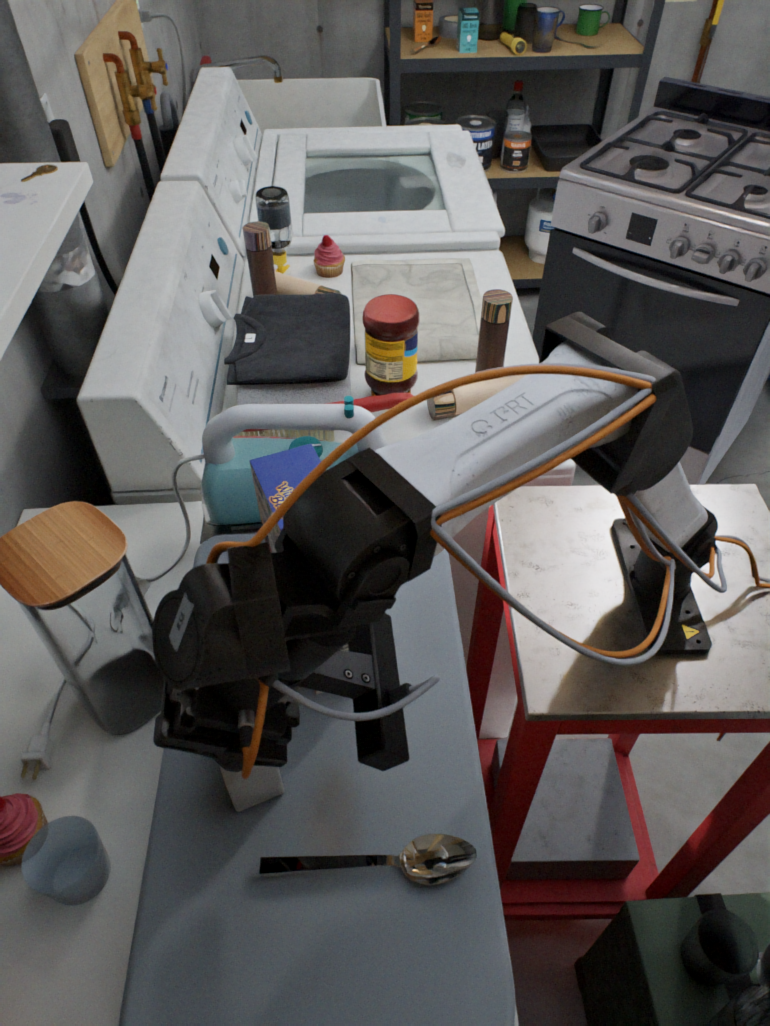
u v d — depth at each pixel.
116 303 1.103
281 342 1.184
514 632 0.833
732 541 0.824
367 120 2.564
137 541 1.007
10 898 0.698
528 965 1.441
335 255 1.447
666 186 1.817
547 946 1.463
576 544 0.921
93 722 0.821
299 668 0.469
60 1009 0.637
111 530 0.678
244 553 0.420
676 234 1.755
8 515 1.012
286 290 1.374
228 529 0.896
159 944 0.573
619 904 1.326
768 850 1.590
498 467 0.459
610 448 0.544
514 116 2.833
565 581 0.880
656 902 1.116
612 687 0.782
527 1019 1.381
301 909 0.590
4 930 0.679
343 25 2.722
